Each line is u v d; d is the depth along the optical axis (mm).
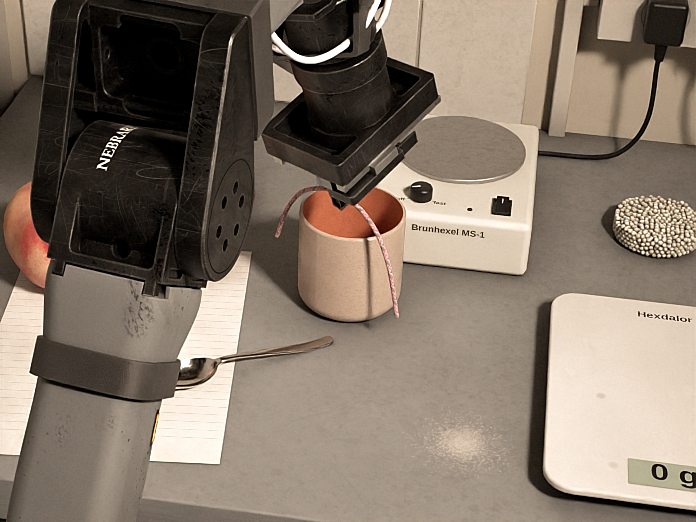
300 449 956
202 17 622
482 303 1102
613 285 1129
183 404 988
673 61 1284
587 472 922
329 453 953
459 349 1053
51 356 638
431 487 930
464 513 911
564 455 934
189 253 630
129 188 630
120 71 663
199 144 616
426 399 1004
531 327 1079
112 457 634
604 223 1205
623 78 1300
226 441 959
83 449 635
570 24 1263
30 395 990
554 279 1133
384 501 918
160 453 946
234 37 607
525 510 916
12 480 922
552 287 1124
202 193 619
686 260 1163
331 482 930
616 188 1253
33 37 1360
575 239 1183
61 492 636
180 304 647
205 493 917
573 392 988
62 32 626
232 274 1120
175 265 638
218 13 619
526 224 1108
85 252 645
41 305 1077
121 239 683
